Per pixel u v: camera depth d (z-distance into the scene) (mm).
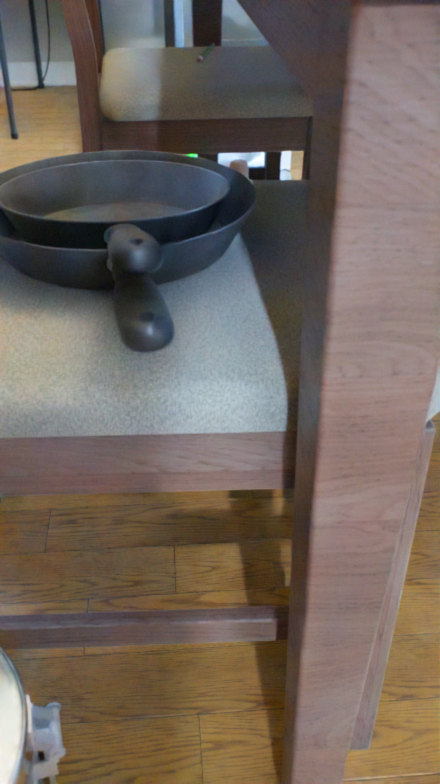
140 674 838
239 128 1255
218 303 595
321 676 551
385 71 308
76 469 548
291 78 1289
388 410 410
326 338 381
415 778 741
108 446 537
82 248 601
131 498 1078
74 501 1072
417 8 295
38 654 859
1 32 2401
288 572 963
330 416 409
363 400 405
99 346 539
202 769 749
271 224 734
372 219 344
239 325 565
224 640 669
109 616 659
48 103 3014
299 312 583
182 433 527
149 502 1071
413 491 566
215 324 567
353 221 344
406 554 604
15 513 1051
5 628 648
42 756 509
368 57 304
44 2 3119
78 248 602
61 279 602
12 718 467
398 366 394
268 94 1228
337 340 381
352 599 503
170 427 520
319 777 638
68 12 1134
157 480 557
